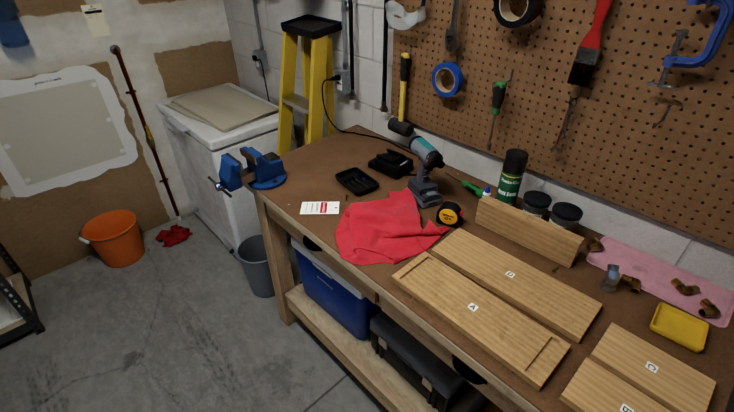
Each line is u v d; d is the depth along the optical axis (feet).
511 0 3.553
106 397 5.590
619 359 2.717
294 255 7.945
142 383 5.755
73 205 7.395
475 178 4.773
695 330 2.964
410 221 3.927
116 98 7.120
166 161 8.261
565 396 2.510
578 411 2.475
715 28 2.531
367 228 3.848
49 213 7.177
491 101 4.125
